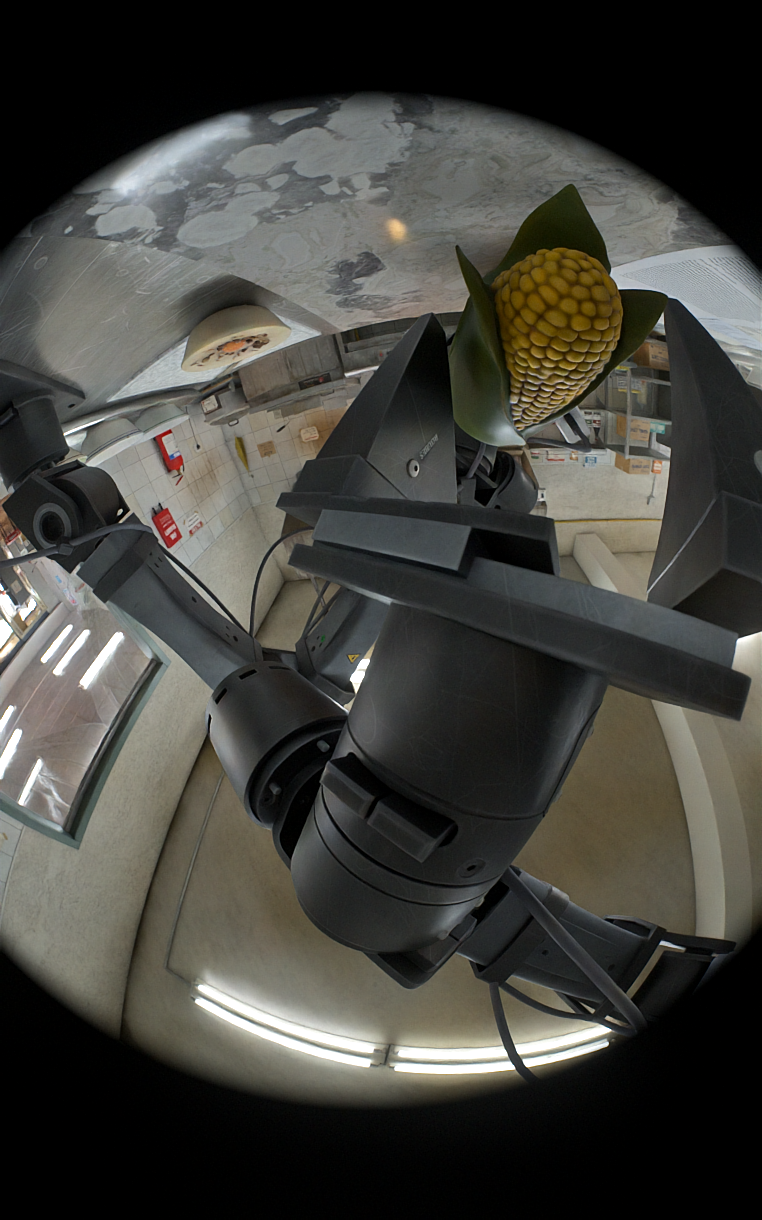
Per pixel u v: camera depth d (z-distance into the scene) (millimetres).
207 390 1827
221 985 613
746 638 1397
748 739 868
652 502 2312
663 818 921
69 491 132
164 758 1735
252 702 109
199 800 1743
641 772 1211
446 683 51
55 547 126
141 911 944
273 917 1063
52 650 4267
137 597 192
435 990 615
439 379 92
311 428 2573
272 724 97
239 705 110
